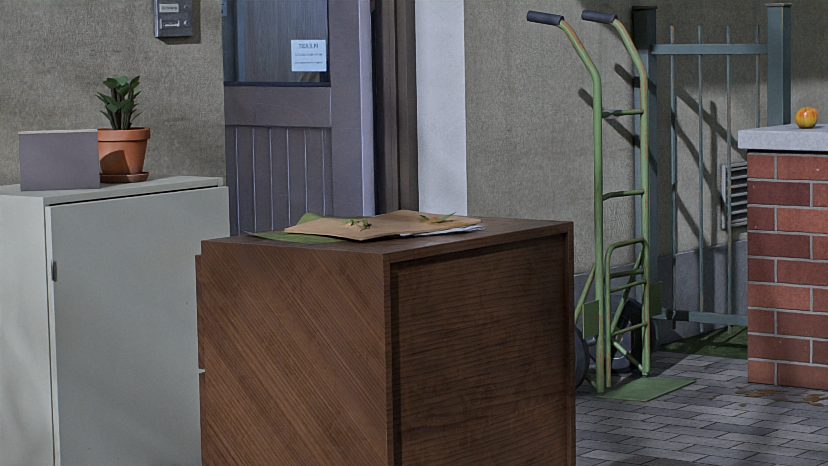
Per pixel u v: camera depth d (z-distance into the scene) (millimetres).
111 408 4594
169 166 5260
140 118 5168
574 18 6758
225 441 3478
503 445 3539
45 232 4436
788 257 6389
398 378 3289
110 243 4567
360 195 6420
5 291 4530
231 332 3445
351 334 3282
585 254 6882
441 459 3394
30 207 4453
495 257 3492
